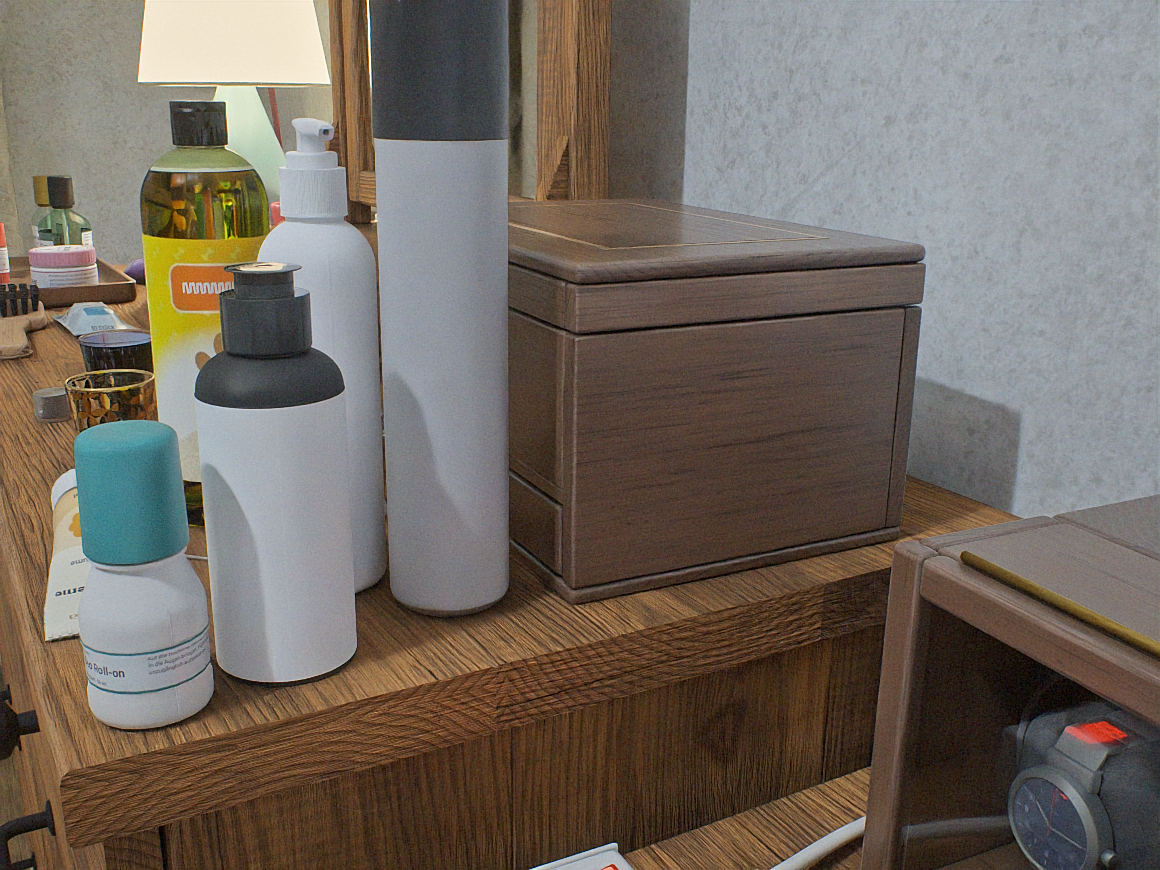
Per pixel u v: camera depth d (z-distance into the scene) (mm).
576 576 510
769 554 559
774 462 545
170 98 1993
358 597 521
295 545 426
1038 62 611
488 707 463
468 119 440
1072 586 392
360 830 457
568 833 512
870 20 711
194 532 594
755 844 513
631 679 498
